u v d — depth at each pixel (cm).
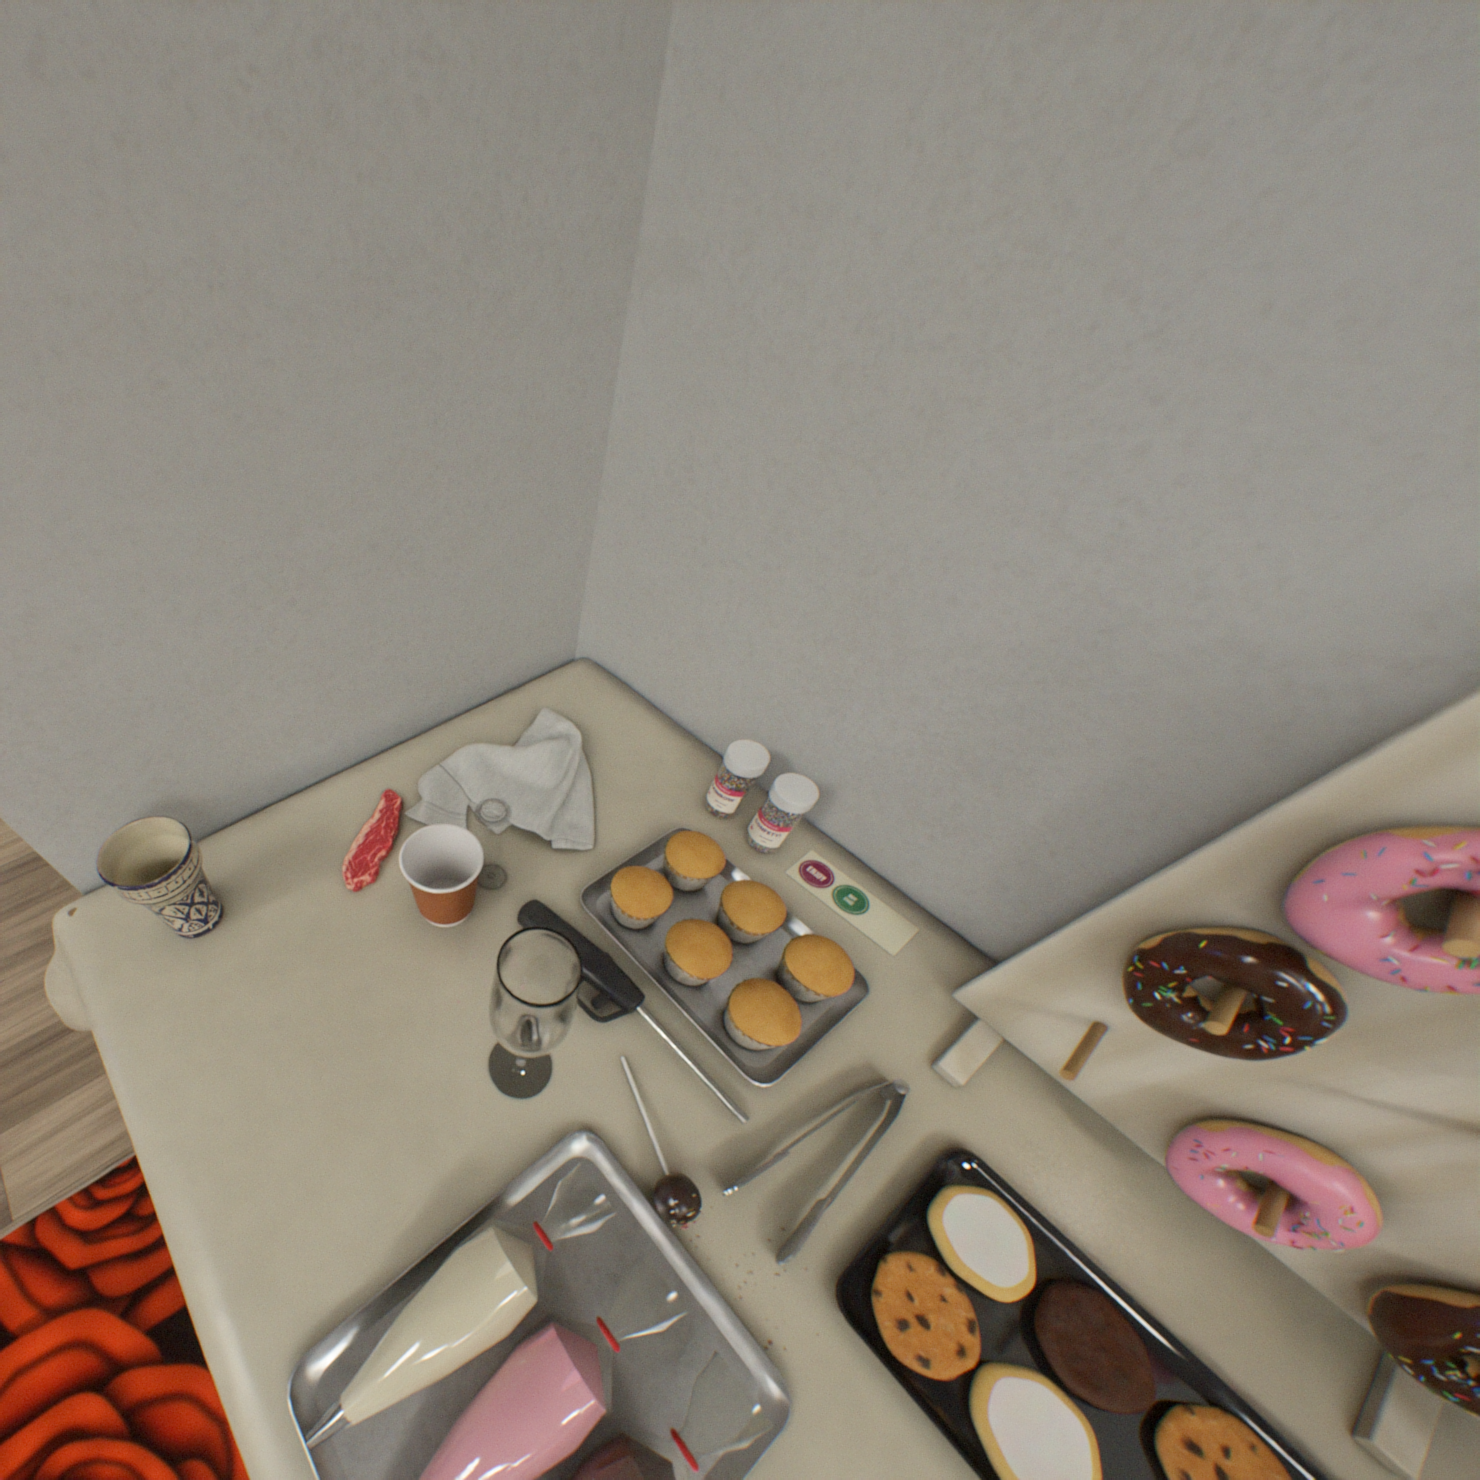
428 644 72.0
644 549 70.4
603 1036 54.4
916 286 40.8
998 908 56.9
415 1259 44.5
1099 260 34.1
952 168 36.9
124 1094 51.8
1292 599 34.4
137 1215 110.7
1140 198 32.0
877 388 45.2
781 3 39.4
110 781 59.4
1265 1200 38.6
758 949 59.3
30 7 29.0
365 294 44.8
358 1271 44.1
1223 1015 34.4
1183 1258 44.7
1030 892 53.8
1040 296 36.5
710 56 43.7
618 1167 47.2
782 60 40.7
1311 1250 41.7
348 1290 43.4
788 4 39.2
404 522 59.3
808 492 52.7
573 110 44.7
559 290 53.0
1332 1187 36.6
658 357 57.8
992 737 50.3
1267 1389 40.4
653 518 67.3
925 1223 45.7
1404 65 25.3
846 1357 41.3
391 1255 44.7
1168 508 36.5
